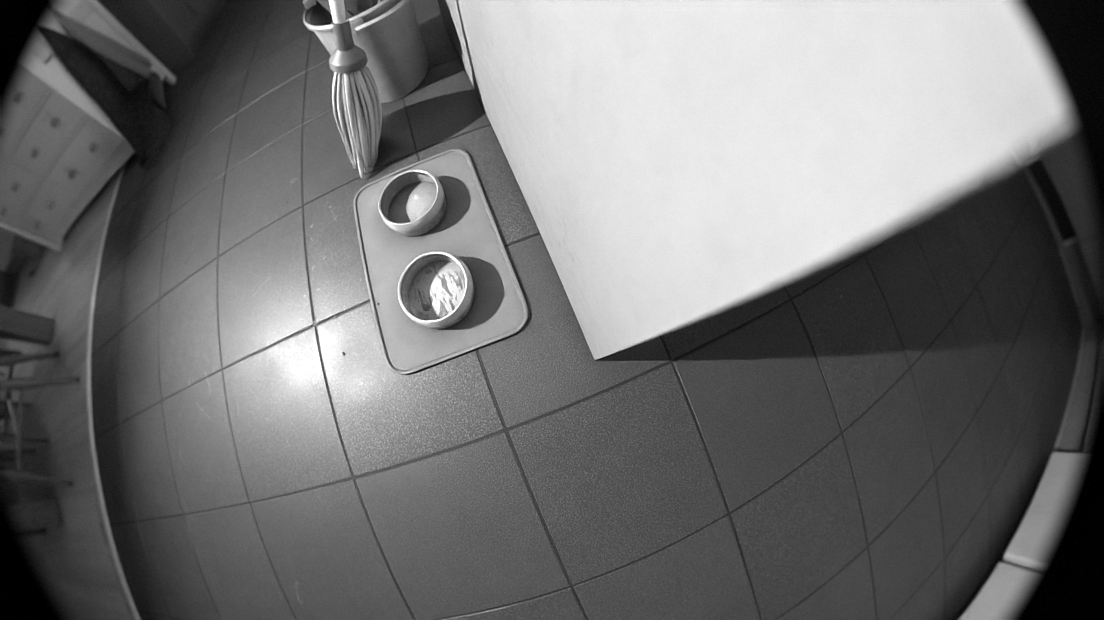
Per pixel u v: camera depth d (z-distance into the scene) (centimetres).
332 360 51.5
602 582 41.2
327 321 53.3
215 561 40.5
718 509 43.4
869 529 38.9
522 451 47.2
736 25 6.0
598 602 40.3
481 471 46.6
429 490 45.9
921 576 33.0
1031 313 45.8
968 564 30.1
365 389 50.1
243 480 45.8
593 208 24.0
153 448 46.6
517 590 41.3
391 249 56.0
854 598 35.0
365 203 58.8
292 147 65.1
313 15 47.9
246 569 40.6
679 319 16.9
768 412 46.9
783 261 8.3
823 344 49.2
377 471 46.8
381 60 54.2
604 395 49.0
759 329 50.5
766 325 50.7
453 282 53.2
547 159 31.1
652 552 42.3
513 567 42.4
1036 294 47.3
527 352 51.0
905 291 50.9
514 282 53.3
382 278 54.6
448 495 45.7
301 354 51.9
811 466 43.8
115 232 65.0
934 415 43.2
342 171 61.7
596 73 14.3
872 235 5.1
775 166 7.2
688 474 45.2
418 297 52.8
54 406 48.2
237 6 104.2
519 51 24.1
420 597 40.9
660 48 9.2
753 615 37.2
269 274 56.3
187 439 47.5
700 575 40.5
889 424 44.1
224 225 60.5
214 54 88.4
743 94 7.1
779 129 6.5
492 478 46.3
